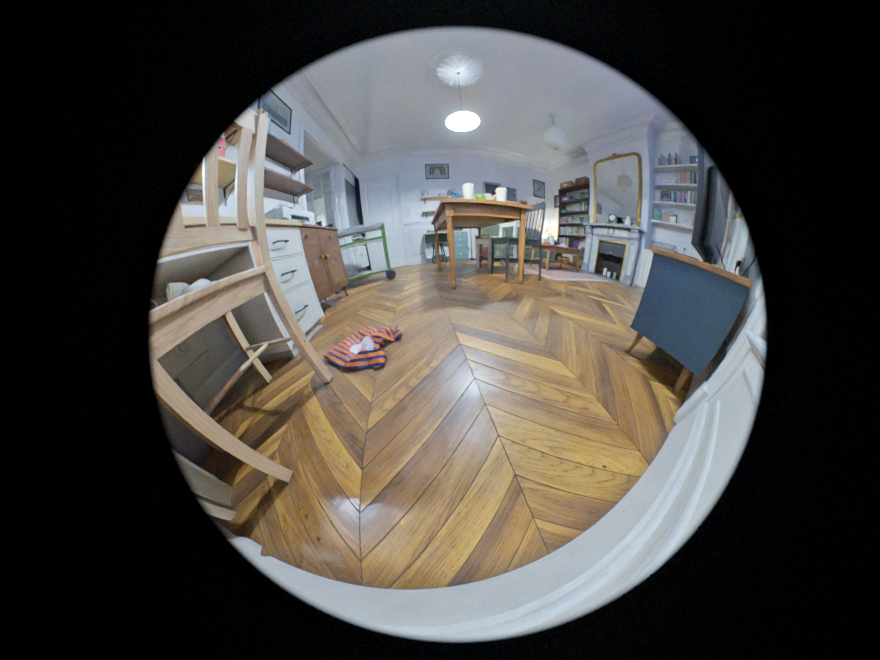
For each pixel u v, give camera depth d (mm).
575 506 148
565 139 1024
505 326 750
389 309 1045
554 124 1034
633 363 429
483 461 271
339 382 474
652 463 136
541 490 197
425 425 354
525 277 1717
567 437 282
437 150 2178
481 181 2811
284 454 213
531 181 2906
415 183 2589
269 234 365
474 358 567
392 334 733
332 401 400
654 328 331
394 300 1211
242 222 117
